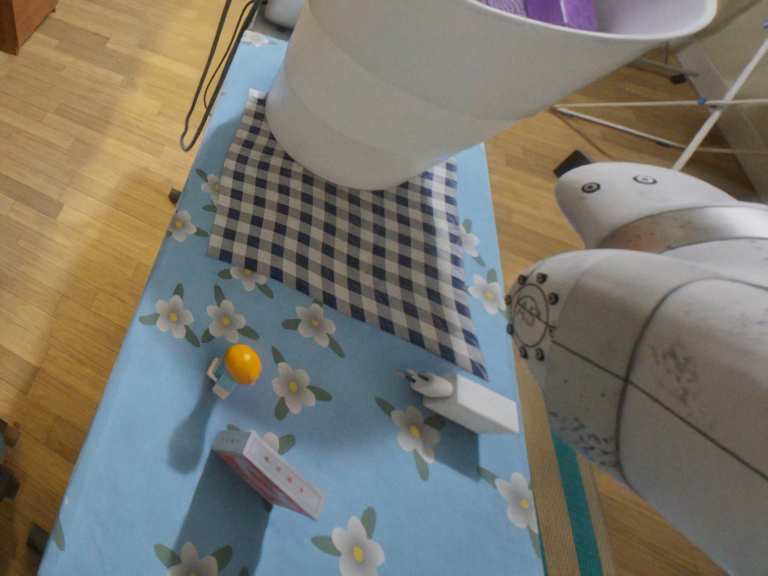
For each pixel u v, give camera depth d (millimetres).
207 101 1824
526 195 1575
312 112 507
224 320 453
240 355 354
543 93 353
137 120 1747
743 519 97
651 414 120
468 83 360
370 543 348
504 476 378
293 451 385
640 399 124
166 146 1668
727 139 1764
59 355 1202
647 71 2024
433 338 447
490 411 368
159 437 388
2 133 1686
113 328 1250
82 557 339
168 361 427
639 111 1858
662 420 117
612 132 1778
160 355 430
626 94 1922
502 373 429
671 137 1770
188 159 1633
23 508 1000
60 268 1356
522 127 1782
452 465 382
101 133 1700
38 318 1261
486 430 382
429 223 530
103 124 1729
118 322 1261
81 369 1182
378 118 438
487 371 430
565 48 309
